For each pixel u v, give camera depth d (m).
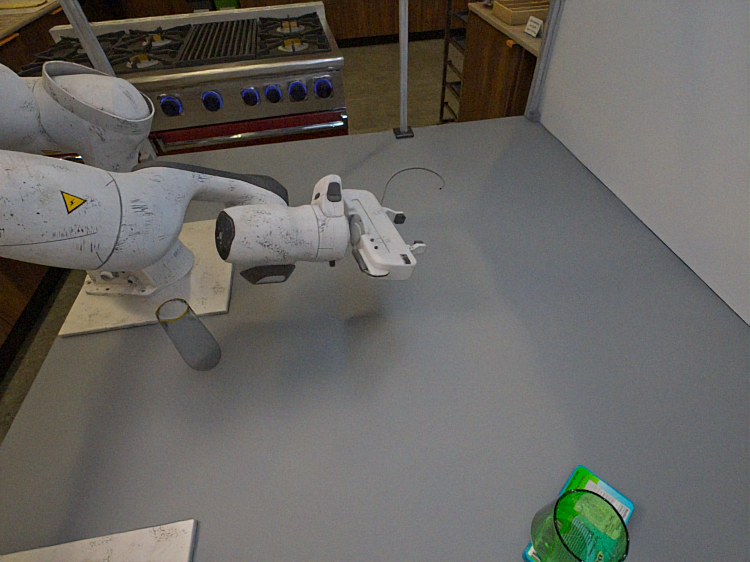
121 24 1.711
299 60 1.390
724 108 0.690
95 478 0.565
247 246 0.516
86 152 0.603
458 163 1.131
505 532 0.500
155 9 4.300
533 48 1.360
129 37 1.629
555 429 0.588
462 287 0.795
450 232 0.917
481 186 1.044
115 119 0.573
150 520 0.525
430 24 4.342
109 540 0.501
